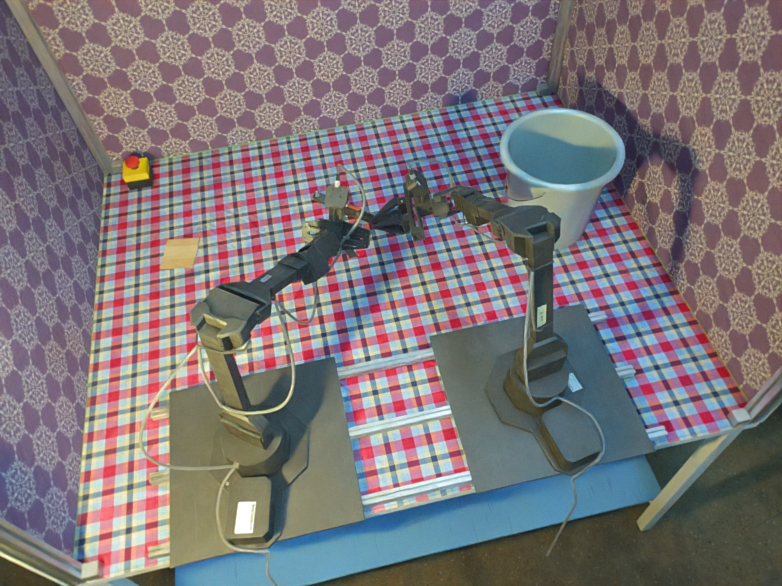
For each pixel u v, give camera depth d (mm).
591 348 1457
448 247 1692
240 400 1144
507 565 1982
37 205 1425
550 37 1919
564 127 1616
